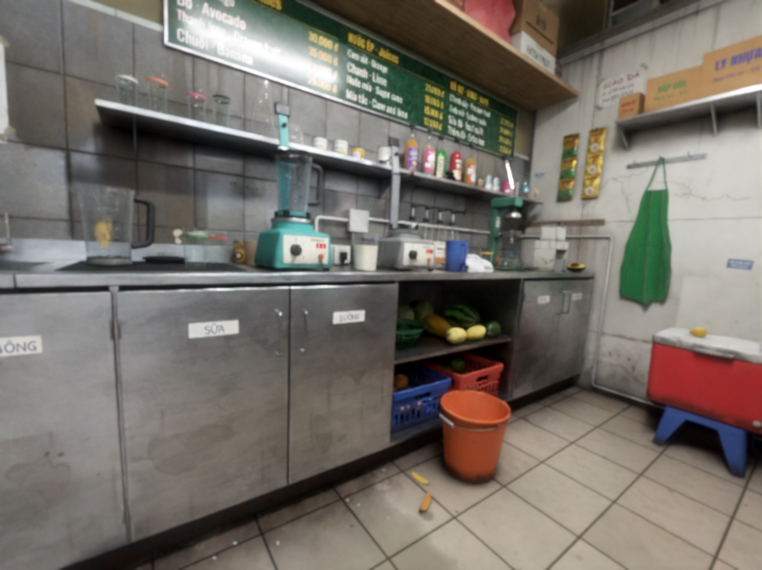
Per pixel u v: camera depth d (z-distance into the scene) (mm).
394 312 1340
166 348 894
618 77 2215
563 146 2506
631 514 1245
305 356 1137
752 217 1742
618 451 1662
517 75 2148
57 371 769
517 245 2819
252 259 1310
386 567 995
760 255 1724
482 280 2083
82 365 794
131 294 834
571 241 2506
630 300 2210
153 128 1234
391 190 1605
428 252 1505
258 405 1062
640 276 2135
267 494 1193
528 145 2745
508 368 1953
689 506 1296
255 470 1084
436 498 1289
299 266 1165
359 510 1211
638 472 1500
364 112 1823
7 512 746
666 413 1715
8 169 1084
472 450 1342
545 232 2271
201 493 994
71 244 1190
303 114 1631
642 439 1784
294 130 1615
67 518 813
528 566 1017
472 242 2479
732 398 1510
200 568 959
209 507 1013
